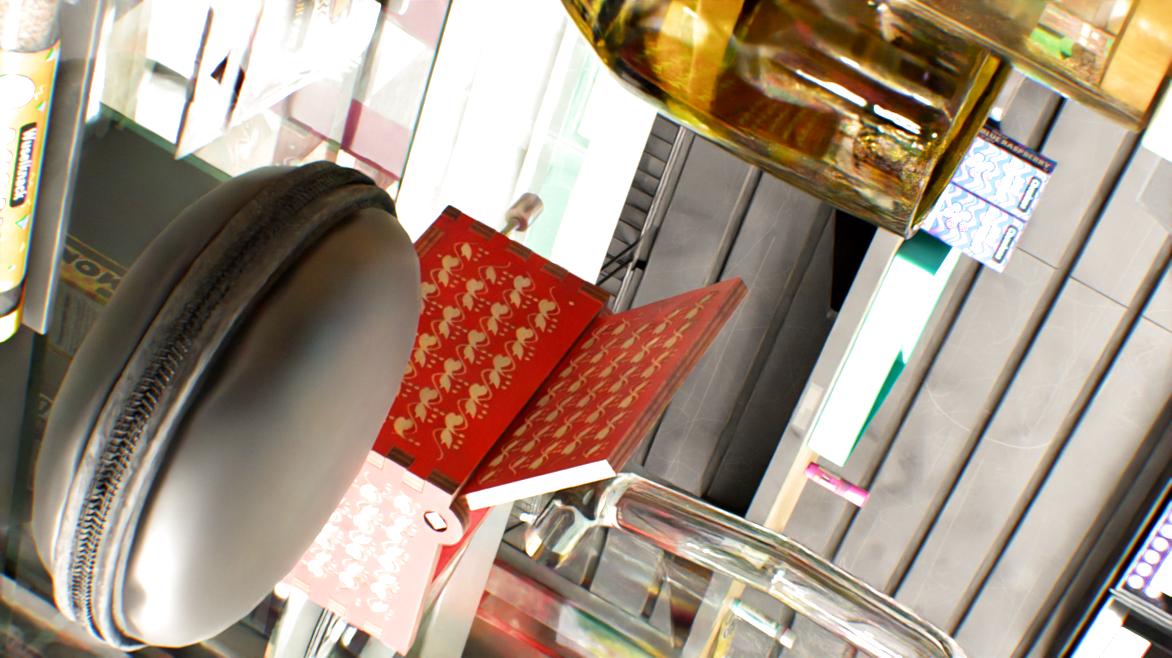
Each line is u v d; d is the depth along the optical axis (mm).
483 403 450
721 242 2374
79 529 326
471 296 467
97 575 330
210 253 325
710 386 2483
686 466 2561
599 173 595
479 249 477
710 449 2531
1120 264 2171
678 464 2565
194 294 323
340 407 344
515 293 471
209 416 321
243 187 339
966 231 2034
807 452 2293
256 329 323
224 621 355
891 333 2090
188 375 319
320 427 340
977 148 1970
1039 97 2115
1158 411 2240
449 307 464
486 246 477
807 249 2349
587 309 472
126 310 325
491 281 471
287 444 332
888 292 2066
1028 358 2277
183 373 319
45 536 335
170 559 328
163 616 337
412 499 439
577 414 440
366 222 344
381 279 343
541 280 474
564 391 453
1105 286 2192
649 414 424
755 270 2372
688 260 2404
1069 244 2186
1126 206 2135
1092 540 2383
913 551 2501
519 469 433
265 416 325
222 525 329
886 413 2395
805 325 2381
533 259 478
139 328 323
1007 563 2429
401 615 463
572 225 597
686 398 2507
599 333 469
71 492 324
